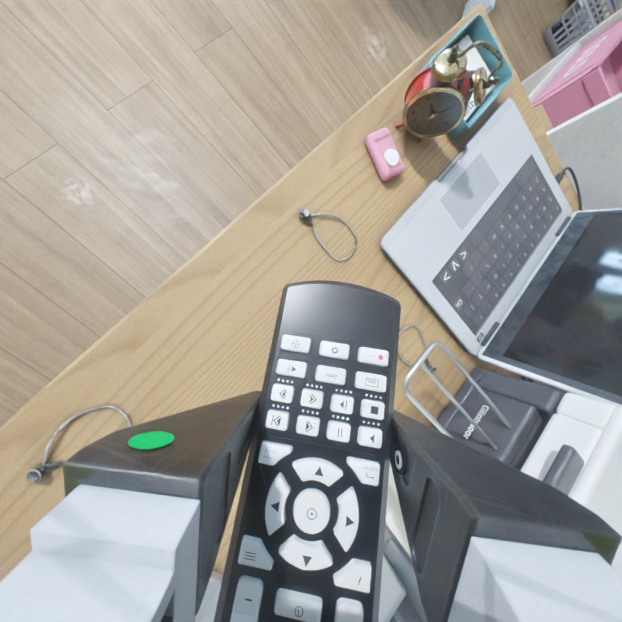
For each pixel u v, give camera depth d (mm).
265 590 76
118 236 839
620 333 280
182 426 63
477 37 336
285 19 998
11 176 748
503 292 370
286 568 78
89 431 221
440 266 330
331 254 288
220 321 254
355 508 80
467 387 348
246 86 957
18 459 206
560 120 693
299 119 1028
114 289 839
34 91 759
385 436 87
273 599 76
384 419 89
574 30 1504
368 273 308
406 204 324
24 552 209
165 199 880
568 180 431
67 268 797
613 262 332
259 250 265
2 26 732
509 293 374
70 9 781
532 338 327
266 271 268
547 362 301
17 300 760
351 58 1096
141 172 855
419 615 247
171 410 242
